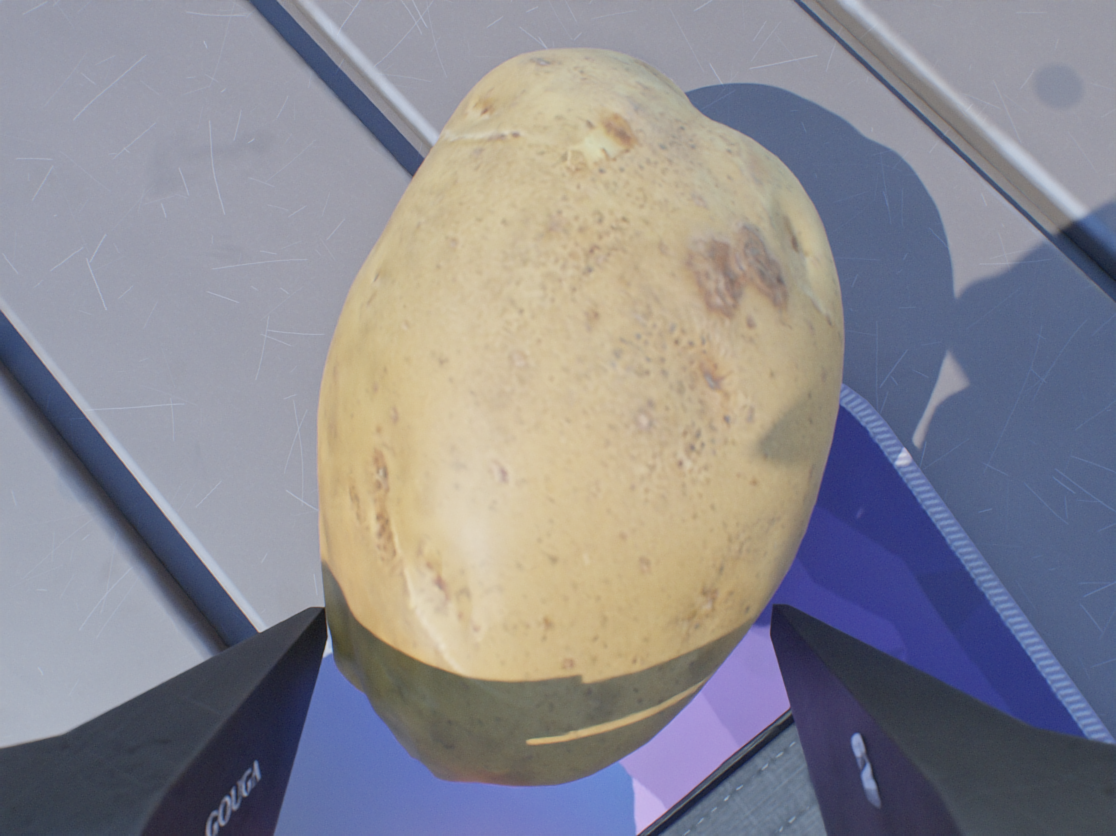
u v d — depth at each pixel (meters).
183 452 0.162
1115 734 0.152
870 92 0.177
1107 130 0.175
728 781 0.139
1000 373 0.165
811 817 0.138
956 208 0.172
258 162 0.174
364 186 0.173
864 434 0.159
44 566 0.158
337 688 0.150
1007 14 0.181
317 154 0.174
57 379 0.166
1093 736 0.149
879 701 0.092
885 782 0.085
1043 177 0.174
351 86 0.186
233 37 0.179
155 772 0.077
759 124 0.176
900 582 0.154
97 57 0.178
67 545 0.159
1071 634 0.156
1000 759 0.079
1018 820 0.070
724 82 0.177
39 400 0.172
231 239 0.171
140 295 0.168
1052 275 0.169
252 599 0.157
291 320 0.167
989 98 0.177
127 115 0.176
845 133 0.175
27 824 0.070
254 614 0.157
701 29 0.180
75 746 0.082
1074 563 0.158
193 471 0.162
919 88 0.183
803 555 0.155
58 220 0.171
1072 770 0.077
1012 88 0.177
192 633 0.156
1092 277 0.178
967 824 0.070
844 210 0.172
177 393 0.164
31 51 0.179
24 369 0.174
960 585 0.154
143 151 0.174
